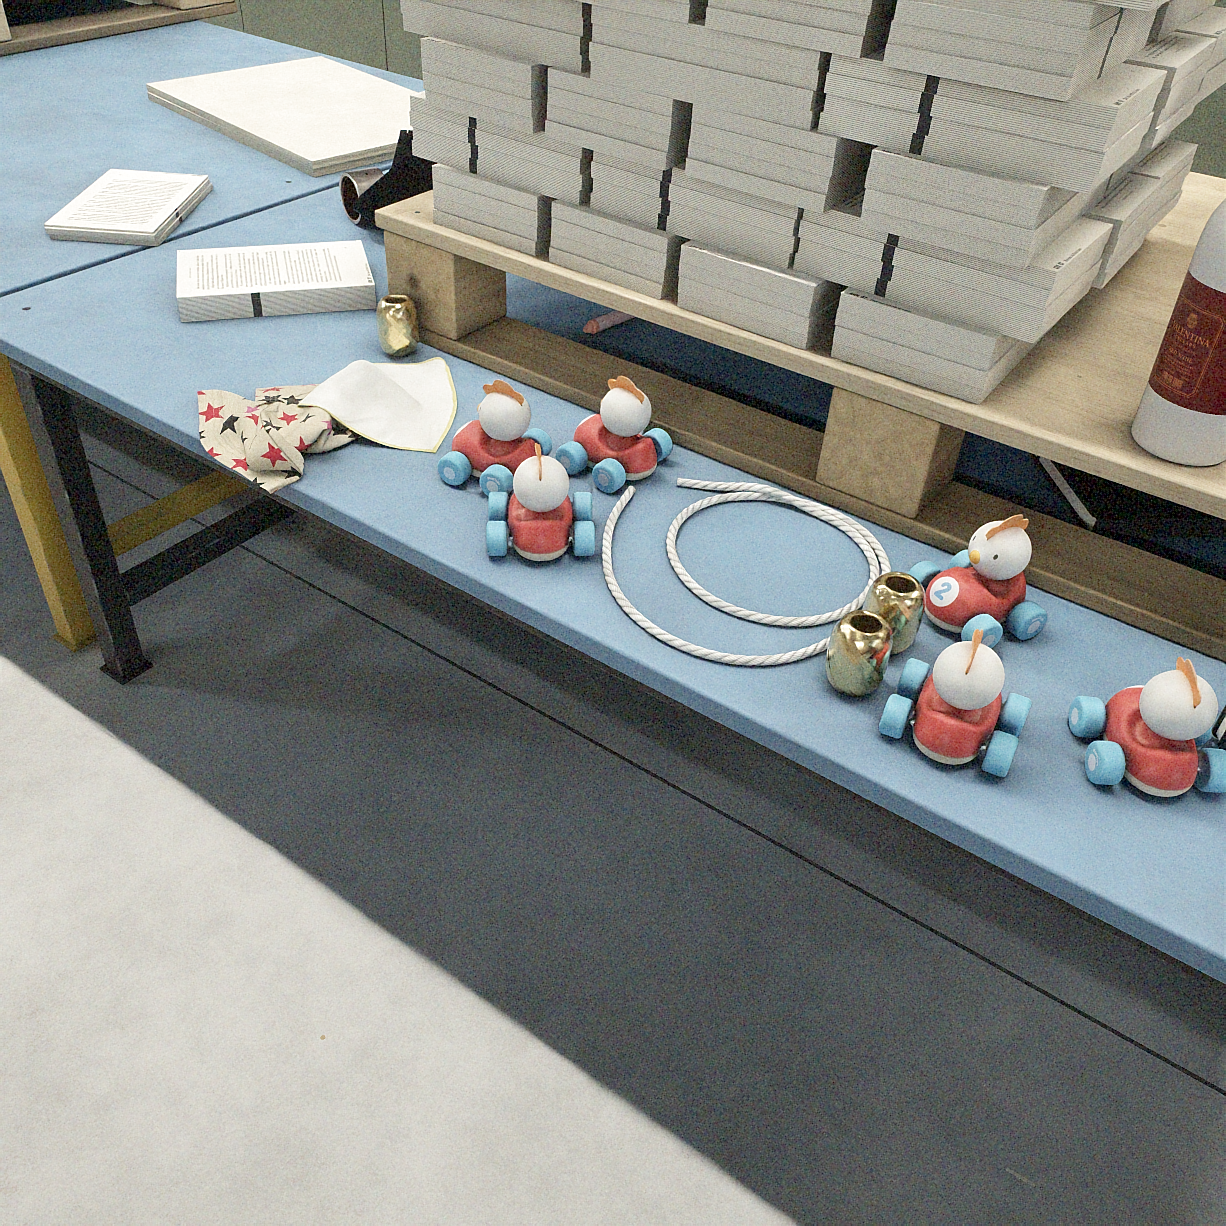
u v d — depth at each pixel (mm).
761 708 821
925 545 993
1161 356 838
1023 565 870
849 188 935
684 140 984
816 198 909
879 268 922
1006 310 876
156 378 1163
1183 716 731
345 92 1924
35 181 1587
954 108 820
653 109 958
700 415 1120
